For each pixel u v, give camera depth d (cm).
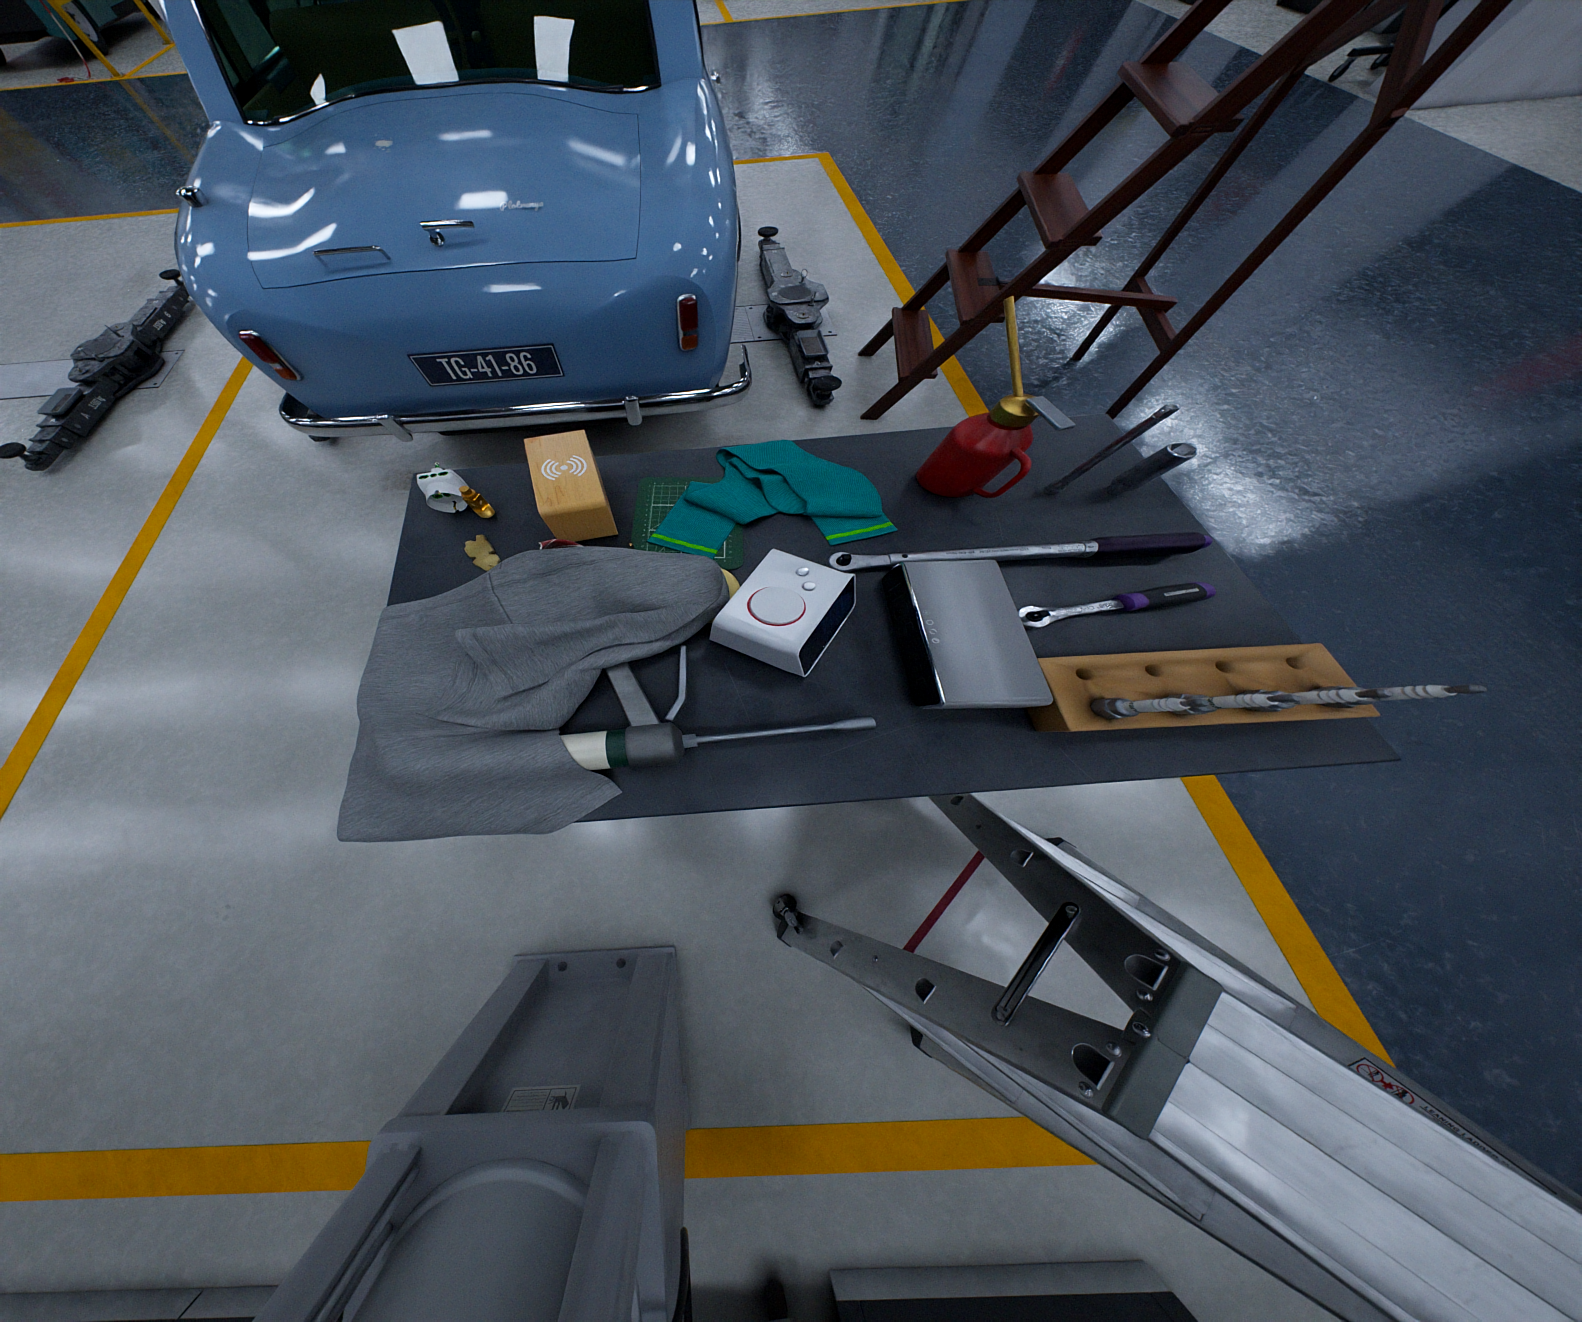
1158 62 107.5
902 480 47.9
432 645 40.7
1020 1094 69.6
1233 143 120.7
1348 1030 91.1
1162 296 144.1
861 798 33.8
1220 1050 38.8
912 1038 90.7
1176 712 31.8
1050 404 35.1
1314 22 78.7
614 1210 47.1
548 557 37.0
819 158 293.2
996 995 51.4
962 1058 71.9
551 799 34.0
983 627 34.6
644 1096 61.5
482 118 95.7
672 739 32.0
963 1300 74.6
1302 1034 53.6
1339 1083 37.5
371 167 93.6
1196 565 41.4
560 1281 45.0
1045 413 34.7
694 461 50.7
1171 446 39.9
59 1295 83.0
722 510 45.0
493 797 33.4
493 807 33.6
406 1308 42.0
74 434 193.2
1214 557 41.7
